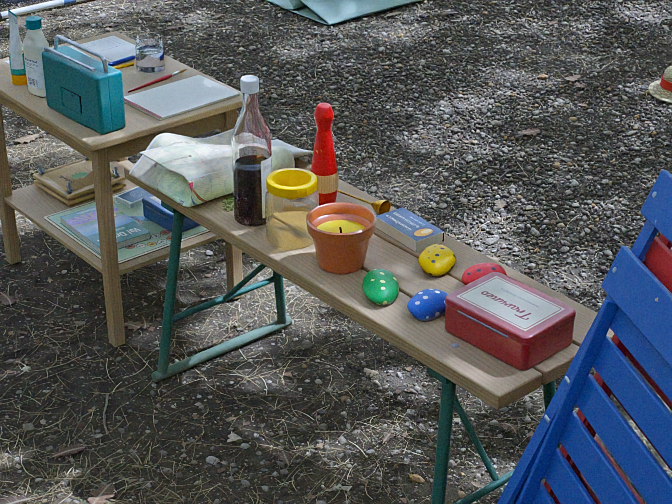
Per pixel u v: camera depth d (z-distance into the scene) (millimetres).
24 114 2867
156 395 2710
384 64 4422
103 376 2770
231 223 2403
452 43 4624
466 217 3440
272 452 2546
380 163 3730
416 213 3437
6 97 2832
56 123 2684
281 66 4411
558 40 4653
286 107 4095
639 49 4565
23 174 3650
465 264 2271
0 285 3105
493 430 2615
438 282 2216
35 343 2876
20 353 2847
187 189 2471
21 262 3202
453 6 4988
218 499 2415
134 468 2499
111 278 2780
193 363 2784
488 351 2015
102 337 2904
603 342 1761
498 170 3680
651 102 4138
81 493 2425
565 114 4040
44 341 2888
